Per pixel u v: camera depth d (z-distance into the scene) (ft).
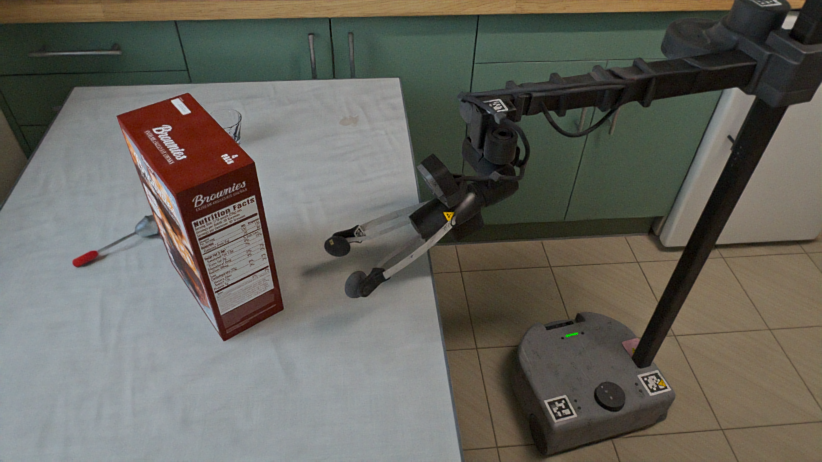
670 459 4.972
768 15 3.112
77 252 3.216
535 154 5.685
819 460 4.994
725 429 5.186
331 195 3.604
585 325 5.308
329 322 2.913
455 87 5.100
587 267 6.541
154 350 2.774
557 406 4.722
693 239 4.049
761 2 3.177
